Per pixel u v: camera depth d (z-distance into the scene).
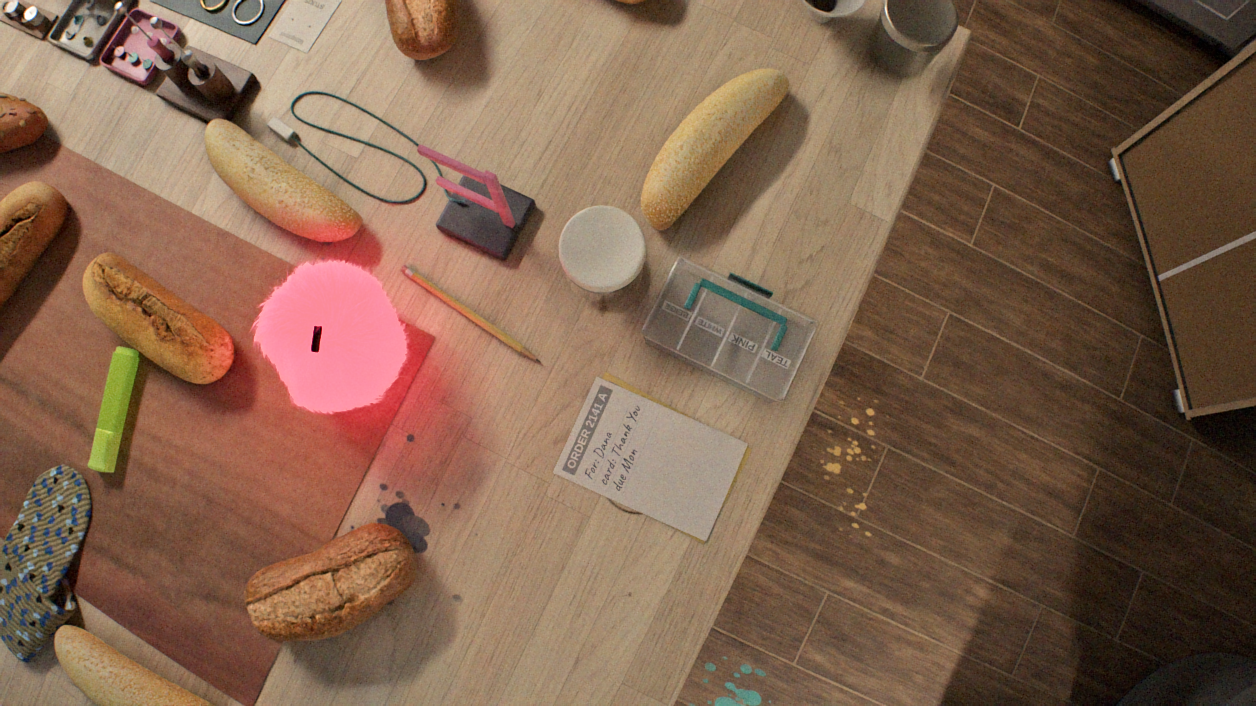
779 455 0.703
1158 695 1.446
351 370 0.623
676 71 0.760
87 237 0.730
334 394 0.625
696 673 1.531
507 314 0.721
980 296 1.655
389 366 0.644
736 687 1.527
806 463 1.597
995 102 1.727
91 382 0.707
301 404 0.637
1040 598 1.555
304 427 0.702
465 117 0.752
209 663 0.667
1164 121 1.484
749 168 0.745
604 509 0.695
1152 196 1.578
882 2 0.776
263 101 0.754
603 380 0.711
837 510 1.583
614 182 0.742
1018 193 1.693
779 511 1.582
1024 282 1.660
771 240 0.734
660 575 0.686
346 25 0.768
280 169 0.703
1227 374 1.441
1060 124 1.721
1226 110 1.308
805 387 0.713
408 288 0.725
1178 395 1.601
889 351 1.634
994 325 1.645
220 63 0.749
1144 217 1.619
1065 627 1.545
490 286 0.725
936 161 1.702
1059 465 1.599
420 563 0.686
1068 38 1.758
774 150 0.748
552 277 0.727
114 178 0.740
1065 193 1.694
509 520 0.692
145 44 0.764
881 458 1.600
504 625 0.678
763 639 1.542
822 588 1.559
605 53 0.763
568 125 0.751
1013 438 1.607
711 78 0.760
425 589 0.682
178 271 0.725
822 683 1.528
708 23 0.769
